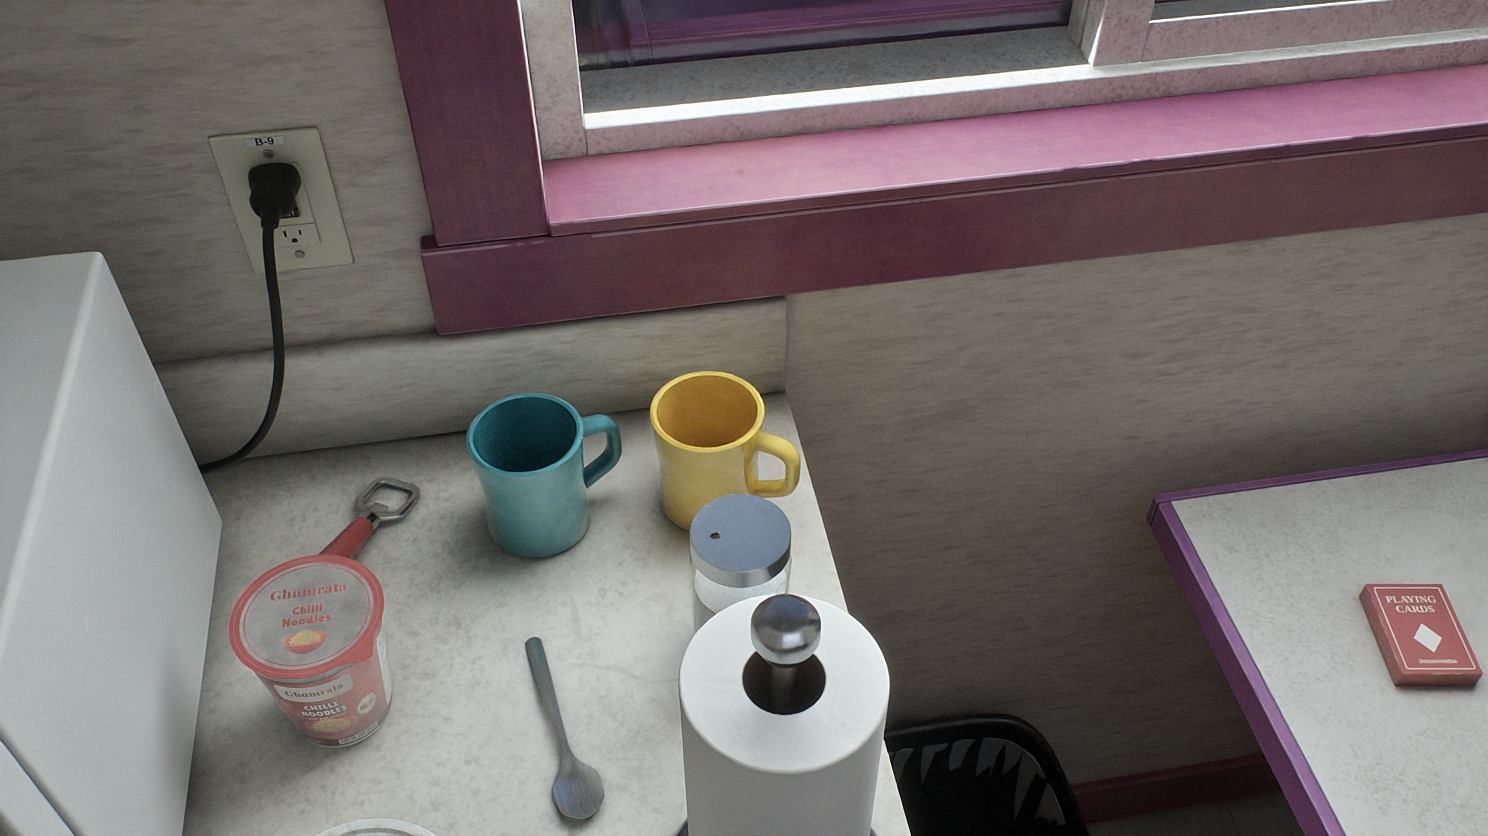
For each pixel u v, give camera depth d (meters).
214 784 0.850
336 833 0.741
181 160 0.871
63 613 0.674
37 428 0.695
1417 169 1.042
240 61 0.829
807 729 0.608
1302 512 1.228
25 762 0.614
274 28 0.818
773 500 1.015
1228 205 1.034
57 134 0.843
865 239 0.994
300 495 1.019
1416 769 1.046
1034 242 1.026
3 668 0.601
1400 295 1.176
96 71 0.818
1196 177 1.008
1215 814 1.823
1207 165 1.004
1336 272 1.140
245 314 0.969
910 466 1.225
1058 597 1.425
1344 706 1.085
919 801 1.578
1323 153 1.015
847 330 1.087
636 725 0.879
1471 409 1.314
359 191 0.911
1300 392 1.248
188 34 0.811
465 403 1.040
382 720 0.875
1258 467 1.321
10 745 0.602
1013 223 1.008
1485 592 1.165
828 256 0.999
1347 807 1.023
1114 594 1.440
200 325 0.969
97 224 0.894
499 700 0.892
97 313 0.777
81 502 0.716
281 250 0.929
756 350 1.054
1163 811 1.826
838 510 1.253
